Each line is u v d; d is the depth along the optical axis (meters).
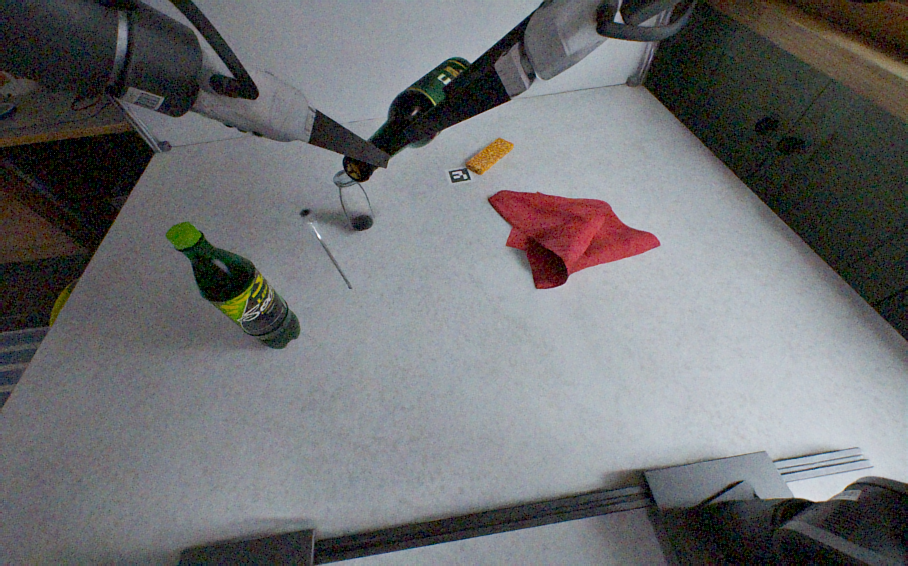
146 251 0.636
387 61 0.754
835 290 0.496
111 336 0.532
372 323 0.515
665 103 1.023
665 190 0.638
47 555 0.373
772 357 0.446
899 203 0.547
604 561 0.340
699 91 0.895
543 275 0.541
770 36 0.666
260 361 0.491
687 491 0.347
